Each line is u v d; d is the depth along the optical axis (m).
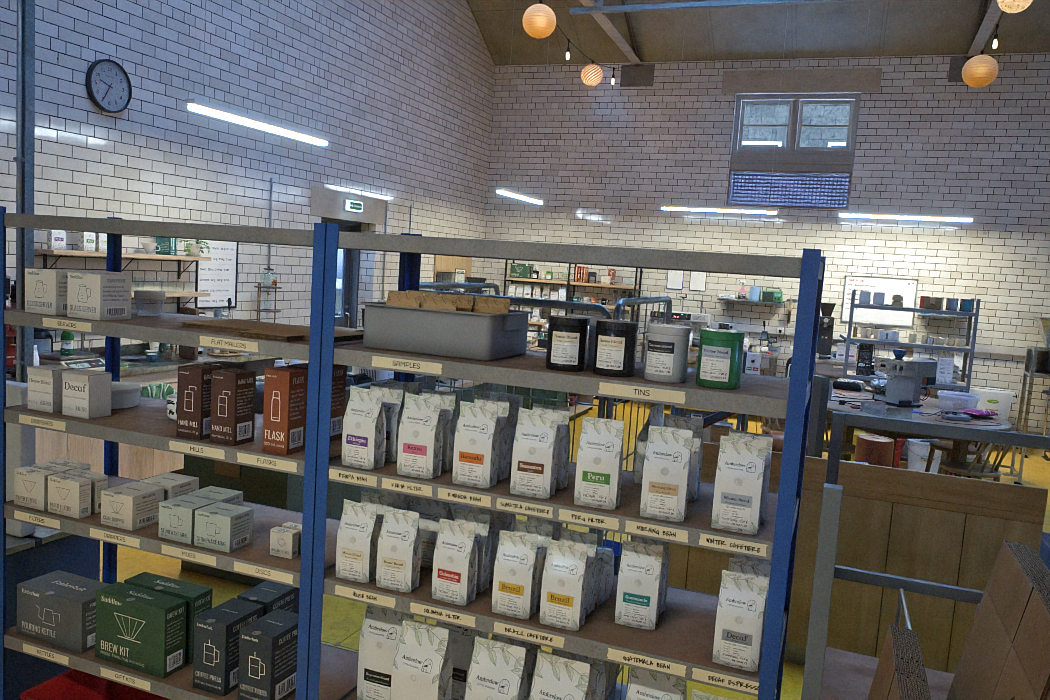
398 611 2.145
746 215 11.343
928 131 10.473
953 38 10.088
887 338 8.654
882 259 10.774
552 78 12.183
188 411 2.378
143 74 6.469
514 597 2.049
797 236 11.127
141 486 2.590
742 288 11.269
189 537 2.411
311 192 8.601
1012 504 3.636
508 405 2.145
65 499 2.580
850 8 10.045
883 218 10.066
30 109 3.250
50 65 5.729
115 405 2.733
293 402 2.271
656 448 1.912
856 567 3.889
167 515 2.436
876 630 3.878
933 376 5.987
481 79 12.104
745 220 11.353
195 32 6.921
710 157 11.457
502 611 2.068
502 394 2.258
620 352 1.950
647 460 1.907
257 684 2.362
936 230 10.524
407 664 2.195
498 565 2.064
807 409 2.168
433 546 2.336
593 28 11.328
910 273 10.668
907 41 10.290
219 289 7.475
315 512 2.210
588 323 2.017
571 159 12.171
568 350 1.993
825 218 10.984
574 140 12.133
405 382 2.359
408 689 2.189
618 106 11.863
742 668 1.863
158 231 2.335
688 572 4.178
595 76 9.990
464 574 2.096
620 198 11.953
